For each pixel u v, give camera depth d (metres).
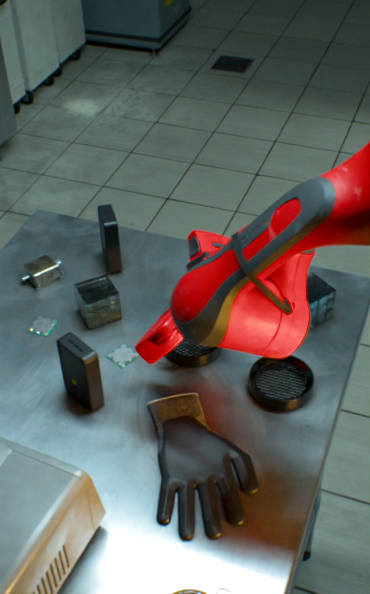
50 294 1.368
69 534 0.894
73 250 1.466
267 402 1.142
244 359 1.231
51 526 0.850
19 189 3.280
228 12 4.760
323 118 3.682
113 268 1.398
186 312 0.880
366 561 1.919
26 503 0.867
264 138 3.553
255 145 3.506
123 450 1.100
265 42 4.393
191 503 1.020
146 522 1.009
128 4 4.107
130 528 1.003
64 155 3.487
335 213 0.790
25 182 3.321
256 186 3.244
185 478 1.048
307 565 1.915
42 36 3.765
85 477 0.900
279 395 1.171
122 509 1.025
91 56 4.315
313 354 1.235
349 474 2.119
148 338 1.041
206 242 1.064
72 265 1.430
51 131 3.662
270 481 1.052
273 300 0.879
